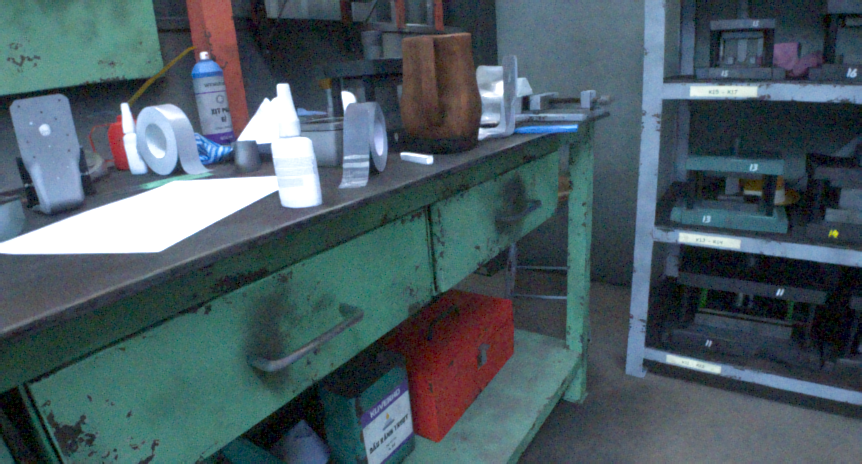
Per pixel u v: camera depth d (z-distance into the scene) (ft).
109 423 1.130
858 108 4.927
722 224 4.316
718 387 4.800
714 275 4.538
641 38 5.989
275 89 4.484
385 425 3.167
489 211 2.653
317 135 2.288
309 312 1.657
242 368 1.456
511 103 2.823
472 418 3.806
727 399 4.610
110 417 1.132
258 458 2.954
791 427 4.132
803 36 5.014
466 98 2.379
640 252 4.664
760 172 4.017
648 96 4.179
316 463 3.341
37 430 1.030
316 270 1.659
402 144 2.893
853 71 3.395
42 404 0.994
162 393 1.246
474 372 3.935
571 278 4.391
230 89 3.776
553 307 6.721
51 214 1.818
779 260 4.752
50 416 1.010
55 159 1.754
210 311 1.344
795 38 5.065
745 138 5.700
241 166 2.316
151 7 3.317
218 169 2.506
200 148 2.696
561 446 4.237
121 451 1.161
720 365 4.580
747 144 5.708
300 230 1.579
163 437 1.258
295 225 1.437
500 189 2.728
